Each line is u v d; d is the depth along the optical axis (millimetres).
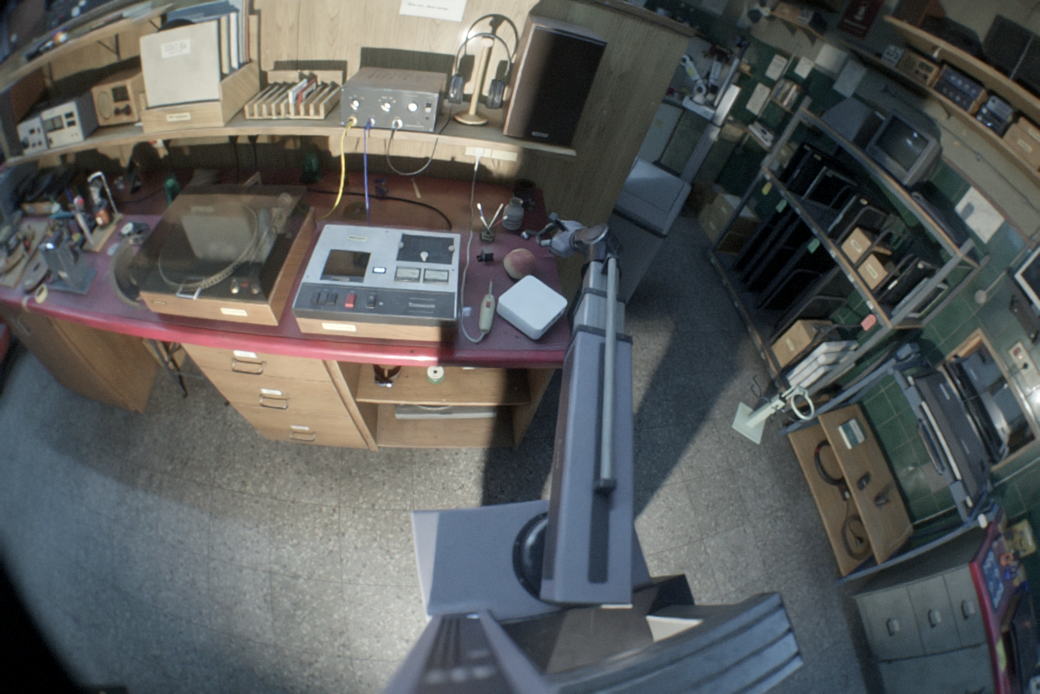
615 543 379
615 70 1041
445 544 428
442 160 1140
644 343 2138
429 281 761
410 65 872
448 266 816
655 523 1425
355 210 947
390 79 747
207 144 735
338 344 676
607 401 485
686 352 2200
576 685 198
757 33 3048
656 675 218
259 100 626
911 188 1581
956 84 1272
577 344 572
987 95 1234
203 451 850
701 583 1267
